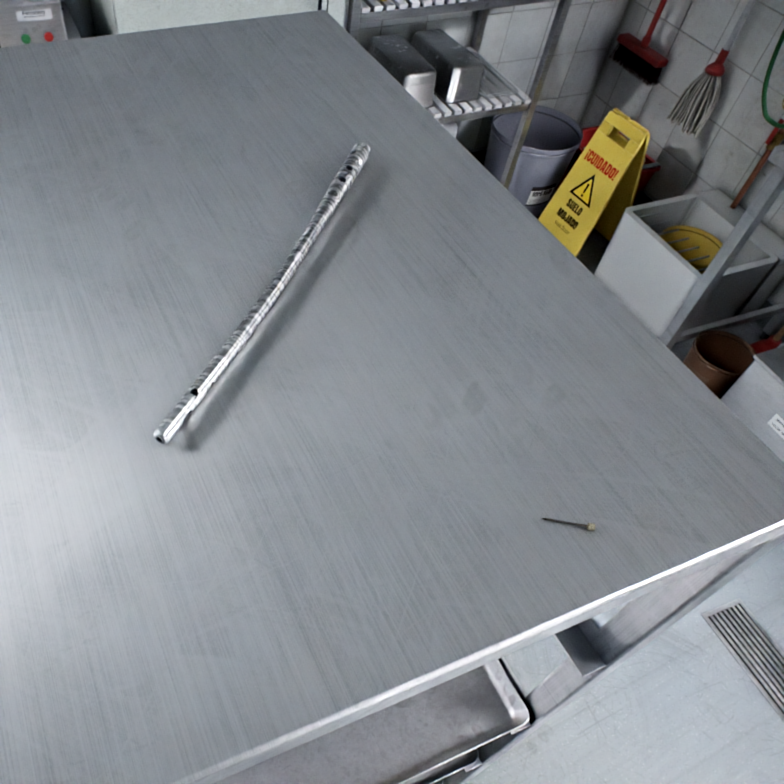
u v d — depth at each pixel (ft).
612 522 1.086
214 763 0.843
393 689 0.910
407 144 1.735
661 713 6.002
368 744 2.074
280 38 2.058
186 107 1.785
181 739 0.857
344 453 1.139
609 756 5.763
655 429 1.208
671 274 8.371
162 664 0.912
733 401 7.583
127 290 1.350
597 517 1.090
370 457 1.137
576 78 10.479
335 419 1.181
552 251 1.501
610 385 1.266
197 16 6.372
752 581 6.839
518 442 1.173
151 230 1.468
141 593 0.971
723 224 8.826
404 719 2.124
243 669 0.914
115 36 2.007
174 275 1.384
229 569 1.000
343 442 1.152
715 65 8.542
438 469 1.130
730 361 8.204
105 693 0.886
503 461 1.147
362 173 1.644
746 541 1.083
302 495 1.084
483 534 1.060
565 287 1.429
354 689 0.906
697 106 8.865
